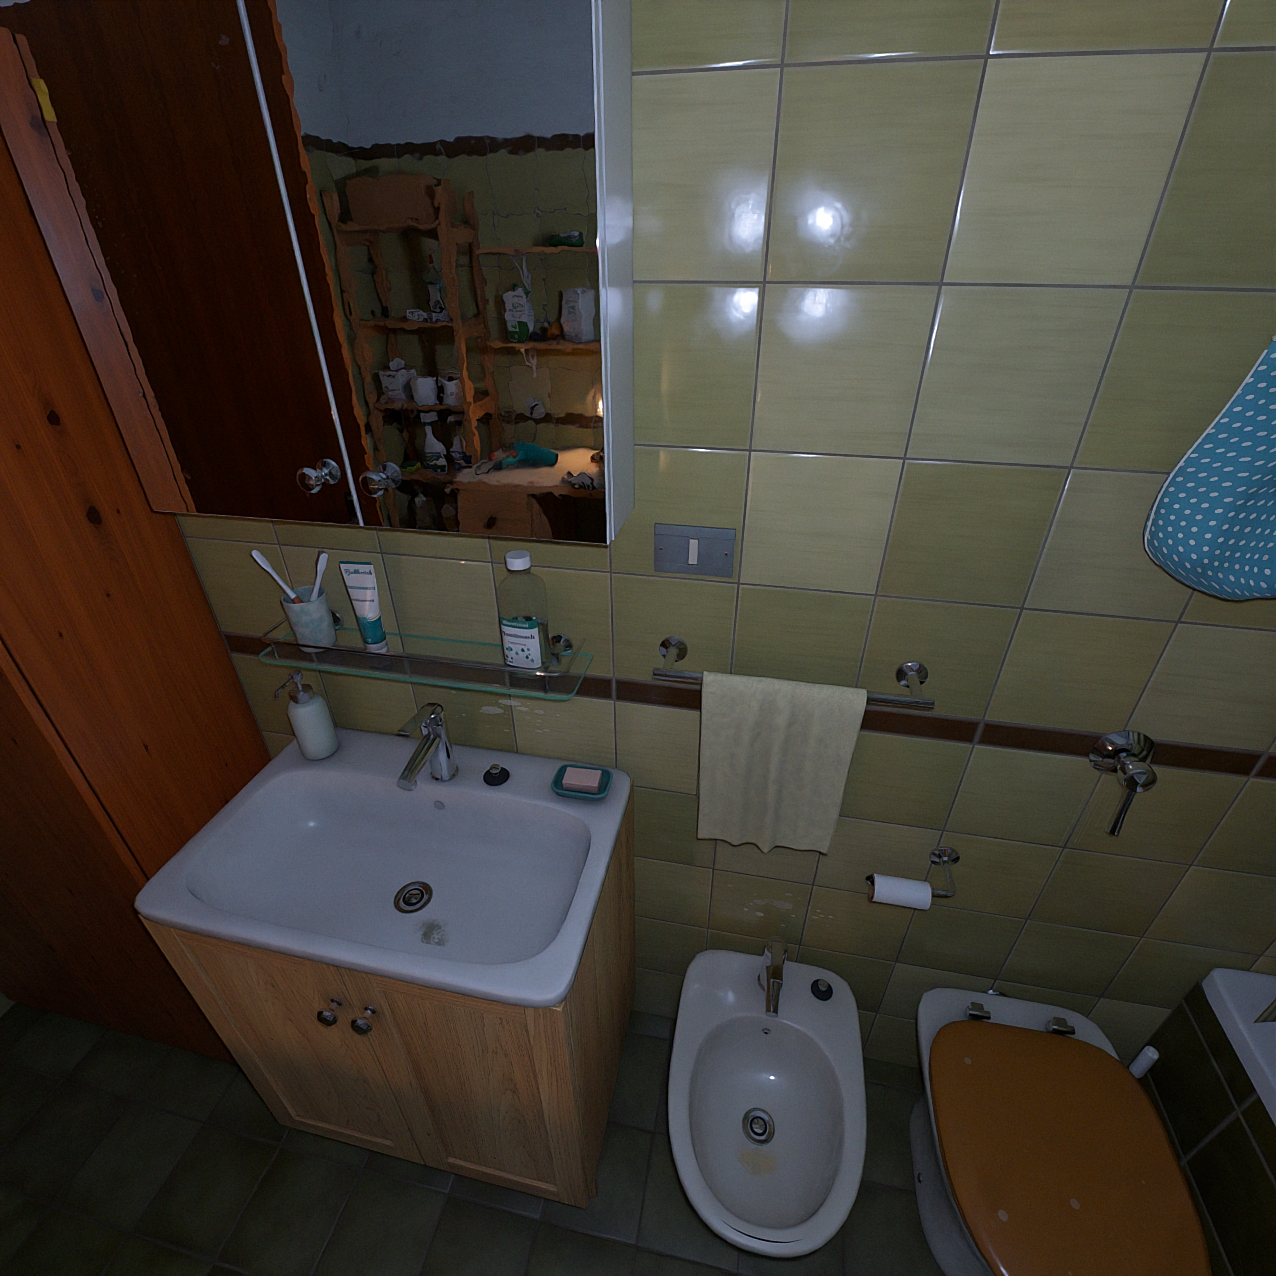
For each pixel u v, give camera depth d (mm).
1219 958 1143
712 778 1053
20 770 1000
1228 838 1010
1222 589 719
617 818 1087
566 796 1122
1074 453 777
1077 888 1127
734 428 845
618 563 984
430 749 1094
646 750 1169
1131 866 1078
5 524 856
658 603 1006
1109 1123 1030
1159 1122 1036
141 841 1110
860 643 968
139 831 1104
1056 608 879
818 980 1302
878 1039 1485
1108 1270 874
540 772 1186
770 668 1024
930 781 1073
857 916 1282
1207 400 718
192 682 1183
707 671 966
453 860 1178
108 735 1032
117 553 1016
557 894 1105
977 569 874
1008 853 1118
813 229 715
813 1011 1255
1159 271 669
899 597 920
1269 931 1089
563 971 852
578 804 1116
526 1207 1293
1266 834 992
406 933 1053
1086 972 1231
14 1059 1528
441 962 864
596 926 1004
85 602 974
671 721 1122
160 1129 1407
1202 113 600
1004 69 614
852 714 927
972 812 1088
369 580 1006
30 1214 1271
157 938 987
